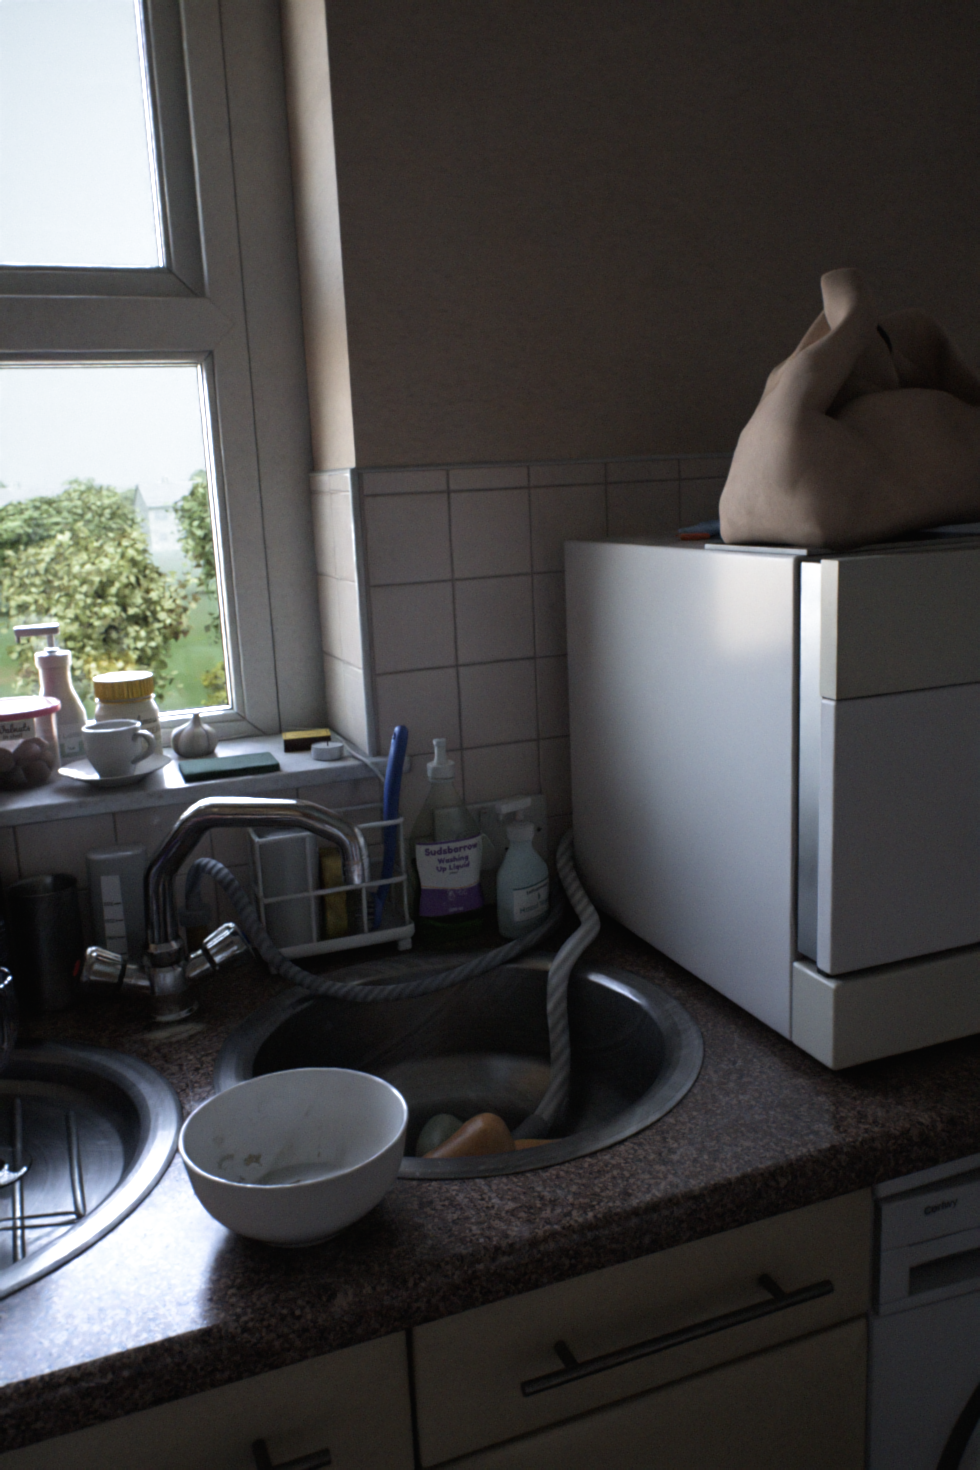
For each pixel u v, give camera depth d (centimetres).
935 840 101.2
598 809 137.6
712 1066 105.5
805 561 97.9
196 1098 104.1
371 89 125.9
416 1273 80.0
